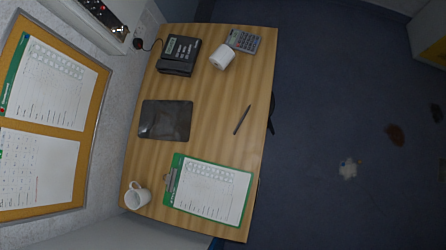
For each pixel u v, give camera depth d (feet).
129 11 1.824
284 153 4.684
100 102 2.002
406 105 4.350
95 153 2.083
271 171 4.662
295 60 5.003
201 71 2.629
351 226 4.140
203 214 2.320
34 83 1.139
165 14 3.066
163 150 2.531
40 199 1.277
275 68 5.043
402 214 3.926
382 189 4.151
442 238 3.481
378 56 4.679
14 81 0.953
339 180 4.382
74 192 1.718
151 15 2.651
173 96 2.629
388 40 4.696
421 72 4.385
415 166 4.061
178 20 3.594
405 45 4.585
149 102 2.641
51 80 1.305
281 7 5.325
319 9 5.154
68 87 1.512
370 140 4.400
